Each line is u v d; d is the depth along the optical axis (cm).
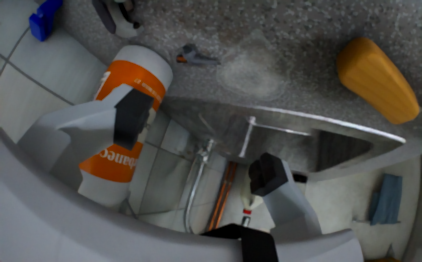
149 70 14.5
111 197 12.1
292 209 6.0
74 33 11.8
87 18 9.5
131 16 9.9
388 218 41.2
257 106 20.6
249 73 14.8
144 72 14.1
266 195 7.1
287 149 63.0
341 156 32.3
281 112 19.4
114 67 12.9
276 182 6.4
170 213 48.1
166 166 42.9
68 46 12.6
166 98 27.3
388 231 40.8
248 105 21.1
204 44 12.5
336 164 34.8
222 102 22.7
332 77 10.5
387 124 10.9
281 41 9.6
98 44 14.6
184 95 24.7
